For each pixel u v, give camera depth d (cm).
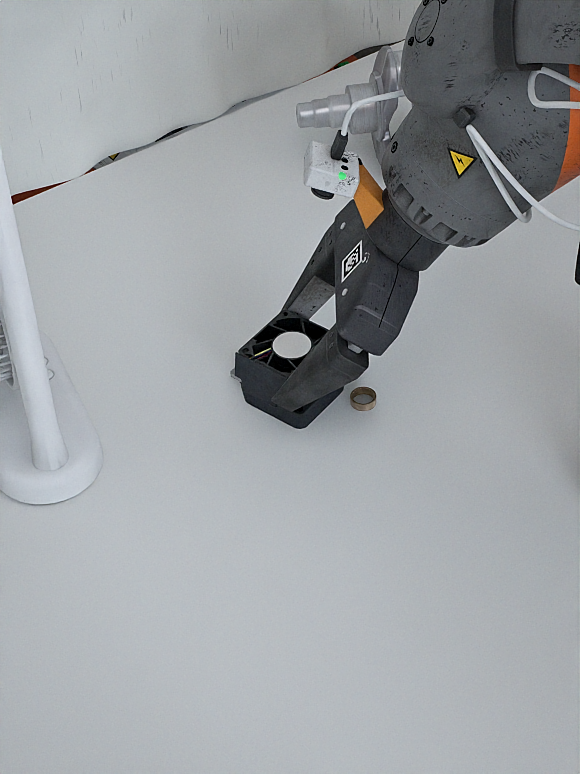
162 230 133.5
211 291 127.4
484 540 107.3
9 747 96.7
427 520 108.8
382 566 106.0
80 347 123.1
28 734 97.3
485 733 96.2
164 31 136.7
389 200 104.9
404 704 97.9
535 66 91.0
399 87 132.5
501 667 99.7
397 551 106.9
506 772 94.2
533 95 89.6
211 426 116.3
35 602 104.8
